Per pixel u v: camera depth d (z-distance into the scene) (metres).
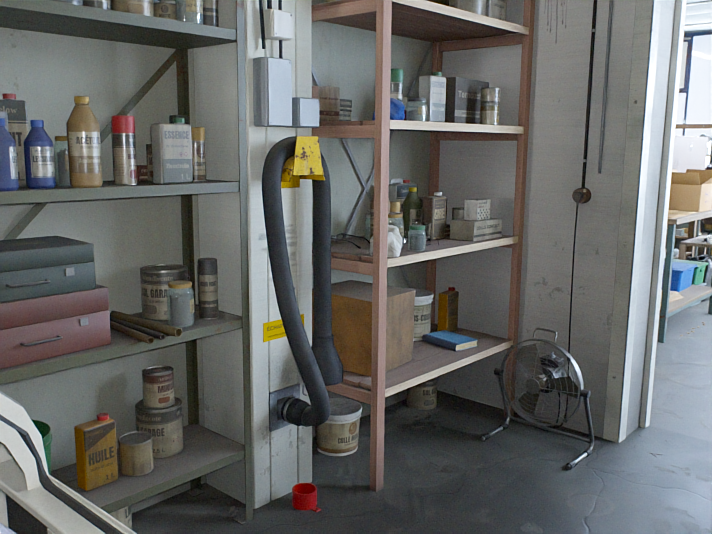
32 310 1.847
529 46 3.126
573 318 3.235
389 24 2.413
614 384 3.135
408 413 3.485
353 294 2.866
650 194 3.076
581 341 3.223
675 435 3.248
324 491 2.693
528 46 3.120
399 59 3.308
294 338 2.333
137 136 2.353
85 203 2.247
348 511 2.548
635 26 2.885
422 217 3.353
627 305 3.051
